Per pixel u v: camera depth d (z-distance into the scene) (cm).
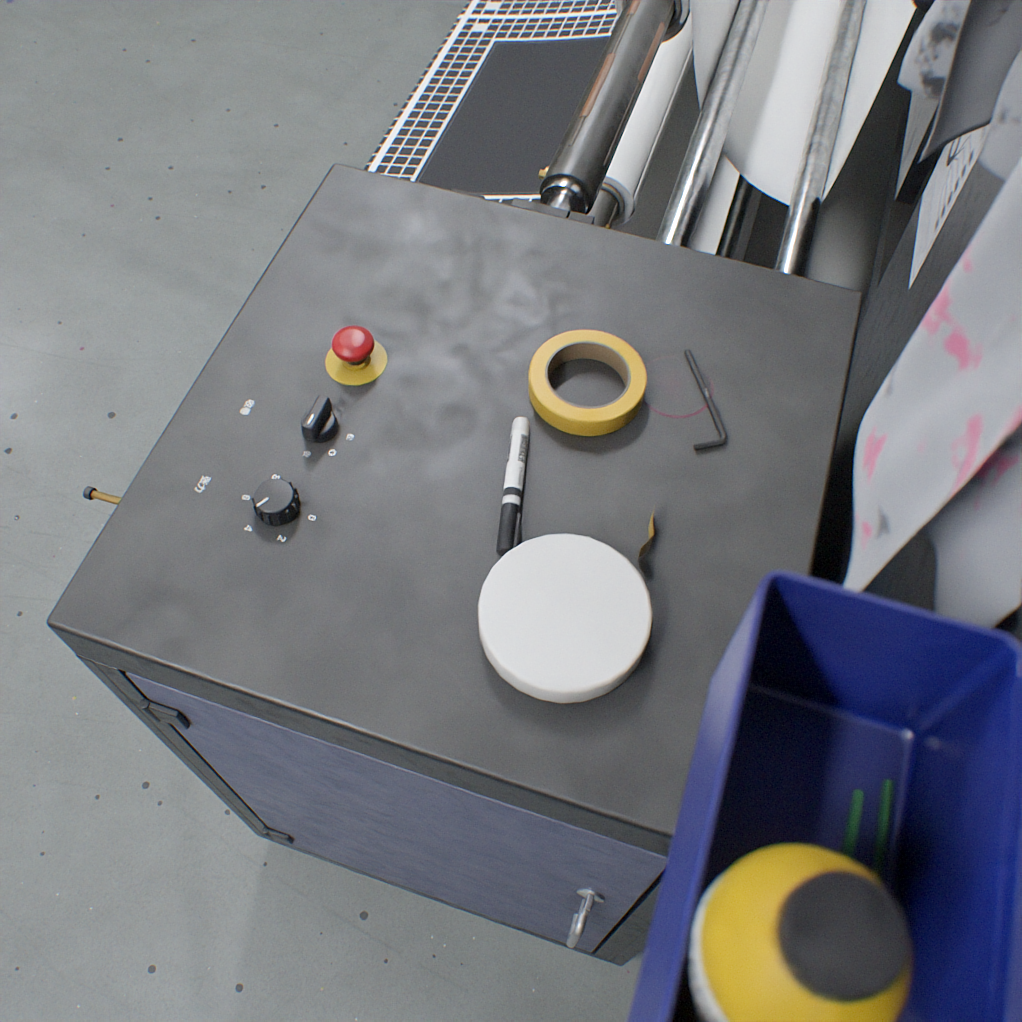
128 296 214.0
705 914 33.3
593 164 118.3
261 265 219.2
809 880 29.3
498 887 115.7
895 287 104.8
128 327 209.4
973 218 77.7
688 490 85.8
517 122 210.8
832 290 98.4
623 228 223.7
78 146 239.5
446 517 84.1
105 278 216.7
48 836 154.7
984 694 42.7
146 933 147.6
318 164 236.8
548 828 80.7
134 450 193.1
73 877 151.6
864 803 48.8
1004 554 46.2
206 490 85.1
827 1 193.1
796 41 183.4
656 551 82.7
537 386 88.5
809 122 174.2
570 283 98.2
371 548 82.4
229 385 91.0
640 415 89.9
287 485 82.9
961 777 42.6
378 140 241.6
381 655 77.5
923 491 51.9
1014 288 44.3
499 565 78.4
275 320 95.2
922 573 63.8
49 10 269.5
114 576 80.7
